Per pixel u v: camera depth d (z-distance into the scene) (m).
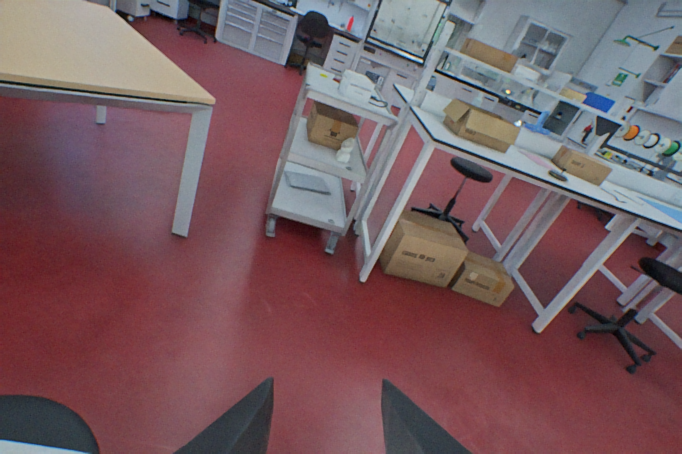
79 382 1.181
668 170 2.502
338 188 2.675
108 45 1.681
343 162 2.140
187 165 1.729
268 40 6.580
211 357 1.412
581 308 2.657
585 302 2.947
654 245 5.135
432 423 0.089
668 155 2.377
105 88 1.293
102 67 1.427
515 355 2.070
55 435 0.625
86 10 2.063
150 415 1.172
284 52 6.654
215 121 3.402
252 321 1.626
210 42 6.273
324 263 2.166
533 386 1.908
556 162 2.205
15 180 1.847
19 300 1.339
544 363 2.101
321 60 7.523
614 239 1.981
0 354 1.174
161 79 1.549
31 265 1.475
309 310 1.804
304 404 1.384
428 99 2.164
